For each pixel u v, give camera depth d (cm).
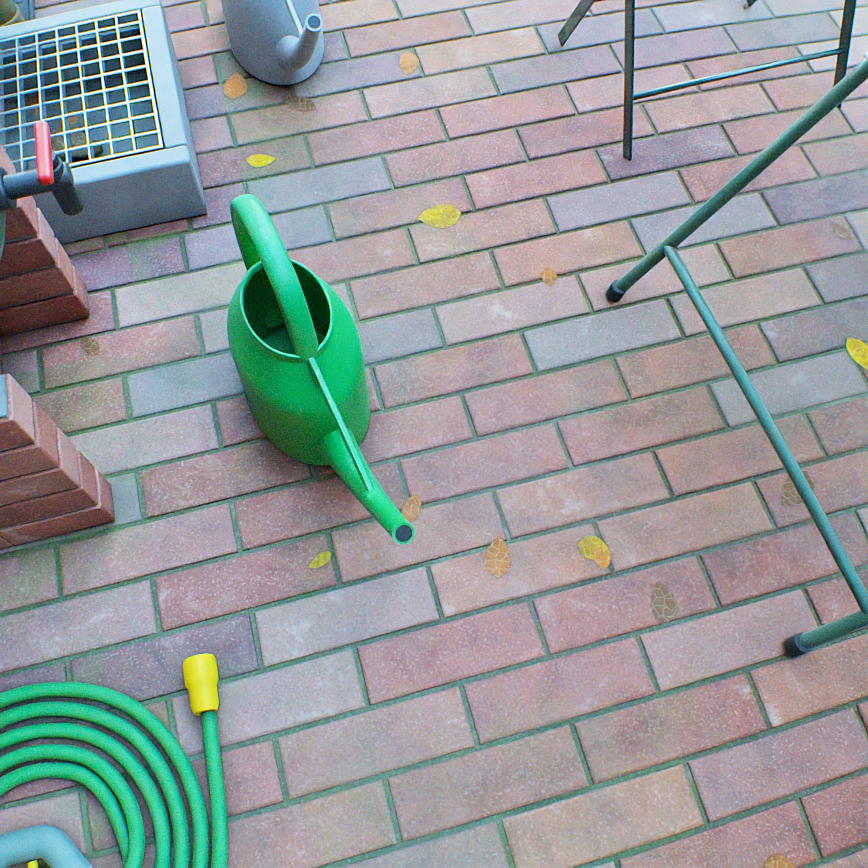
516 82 128.4
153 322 109.9
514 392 105.2
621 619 92.9
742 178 94.8
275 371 85.8
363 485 81.9
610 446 101.9
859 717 88.7
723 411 104.2
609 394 105.0
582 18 122.2
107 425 103.4
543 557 95.9
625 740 87.4
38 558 95.7
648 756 86.8
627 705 89.4
